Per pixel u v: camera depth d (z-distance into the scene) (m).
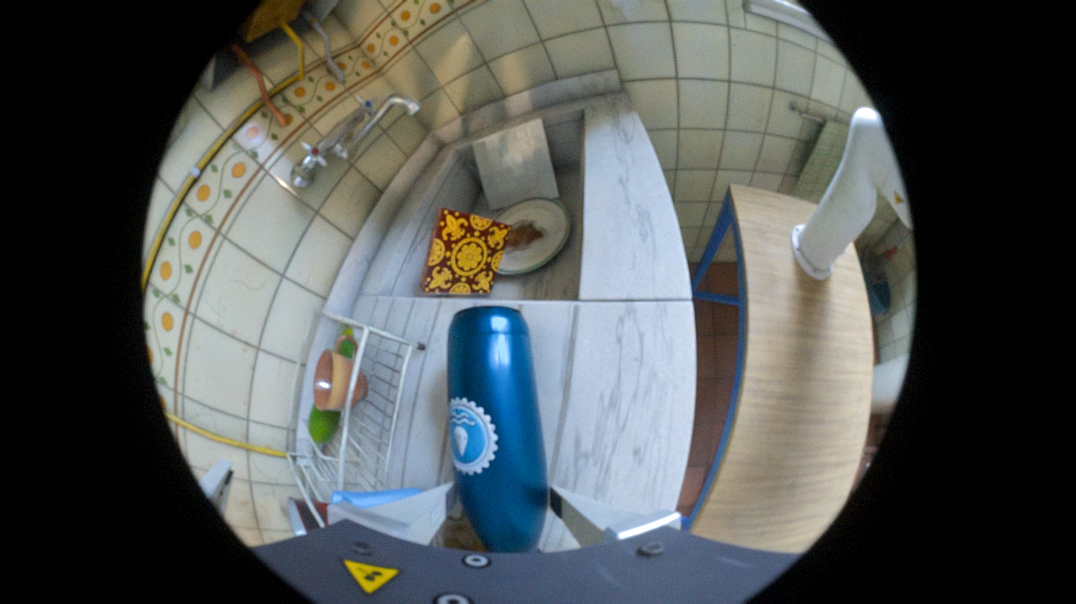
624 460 0.131
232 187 0.137
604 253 0.223
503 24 0.287
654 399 0.146
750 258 0.279
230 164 0.119
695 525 0.136
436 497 0.081
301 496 0.164
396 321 0.306
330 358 0.223
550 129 0.472
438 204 0.514
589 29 0.277
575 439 0.154
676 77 0.319
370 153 0.423
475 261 0.416
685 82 0.319
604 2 0.206
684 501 0.501
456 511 0.147
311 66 0.194
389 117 0.450
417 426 0.211
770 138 0.318
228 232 0.146
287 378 0.245
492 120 0.528
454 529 0.135
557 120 0.445
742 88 0.254
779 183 0.417
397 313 0.313
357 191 0.409
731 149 0.421
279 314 0.251
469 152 0.567
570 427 0.161
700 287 0.911
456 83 0.438
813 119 0.153
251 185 0.175
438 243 0.349
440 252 0.359
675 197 0.662
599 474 0.132
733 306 0.796
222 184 0.115
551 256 0.434
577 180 0.538
